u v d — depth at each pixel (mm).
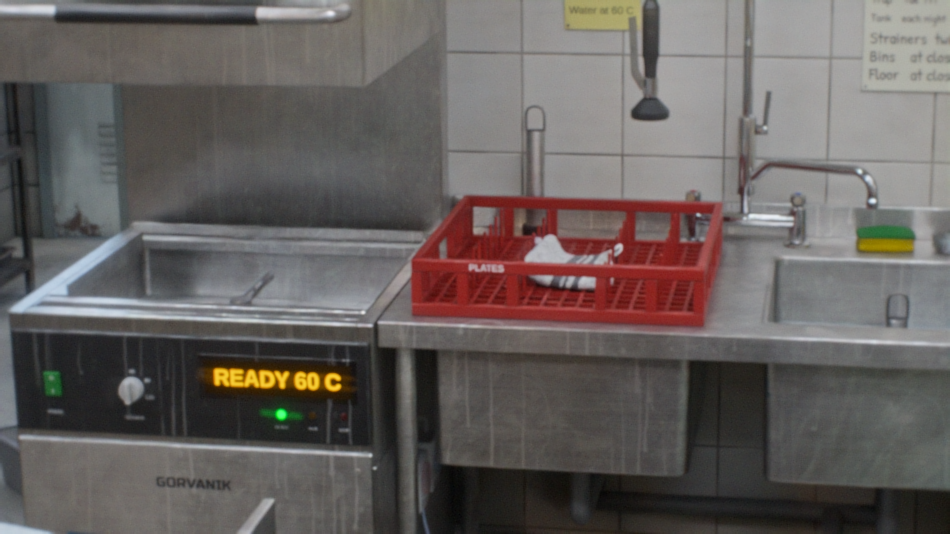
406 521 3539
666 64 3926
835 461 3419
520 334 3376
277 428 3464
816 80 3883
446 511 4128
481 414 3509
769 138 3928
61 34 3350
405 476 3517
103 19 3252
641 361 3430
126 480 3546
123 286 3989
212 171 4039
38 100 7400
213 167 4037
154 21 3240
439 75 3907
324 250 3941
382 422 3501
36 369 3517
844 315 3808
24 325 3513
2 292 6816
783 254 3818
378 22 3366
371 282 4025
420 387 3819
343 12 3213
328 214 4019
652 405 3449
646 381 3439
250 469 3498
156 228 4035
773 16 3866
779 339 3300
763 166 3815
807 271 3801
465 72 4001
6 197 7470
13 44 3369
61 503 3580
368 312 3471
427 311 3441
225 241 3974
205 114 4011
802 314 3822
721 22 3886
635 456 3480
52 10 3267
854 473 3419
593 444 3488
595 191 4017
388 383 3539
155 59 3332
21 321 3511
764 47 3884
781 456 3433
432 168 3957
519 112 4003
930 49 3824
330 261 4029
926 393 3358
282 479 3492
